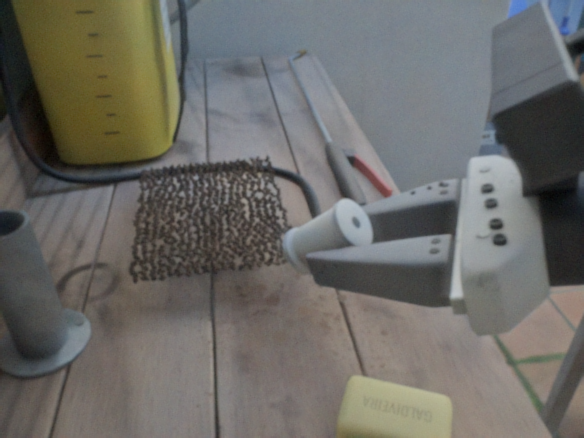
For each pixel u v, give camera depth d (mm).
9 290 402
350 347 459
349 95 1290
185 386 426
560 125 155
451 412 371
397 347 458
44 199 669
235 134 826
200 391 422
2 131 628
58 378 434
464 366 440
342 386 425
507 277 203
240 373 437
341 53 1227
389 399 374
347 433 359
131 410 408
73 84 656
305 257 280
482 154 2540
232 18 1145
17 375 433
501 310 207
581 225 210
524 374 1483
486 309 208
